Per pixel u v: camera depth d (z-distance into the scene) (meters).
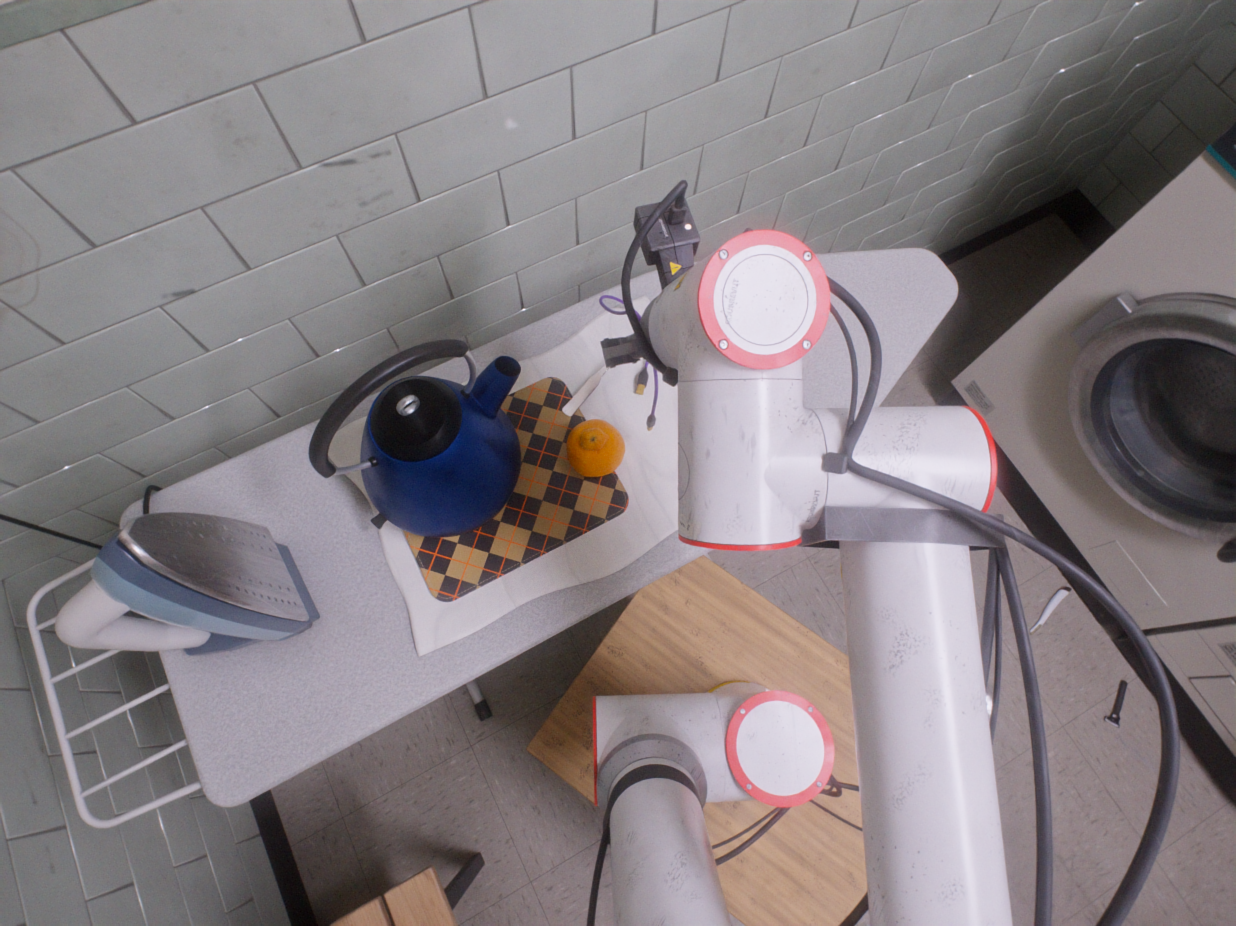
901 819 0.391
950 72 1.134
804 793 0.731
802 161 1.147
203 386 0.905
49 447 0.863
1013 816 1.549
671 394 0.901
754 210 1.209
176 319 0.785
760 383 0.409
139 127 0.586
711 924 0.503
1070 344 1.367
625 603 1.683
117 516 1.064
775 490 0.416
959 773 0.385
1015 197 1.813
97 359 0.779
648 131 0.900
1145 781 1.579
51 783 0.965
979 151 1.455
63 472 0.916
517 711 1.596
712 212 1.147
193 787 0.754
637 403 0.896
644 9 0.733
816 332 0.406
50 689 0.784
